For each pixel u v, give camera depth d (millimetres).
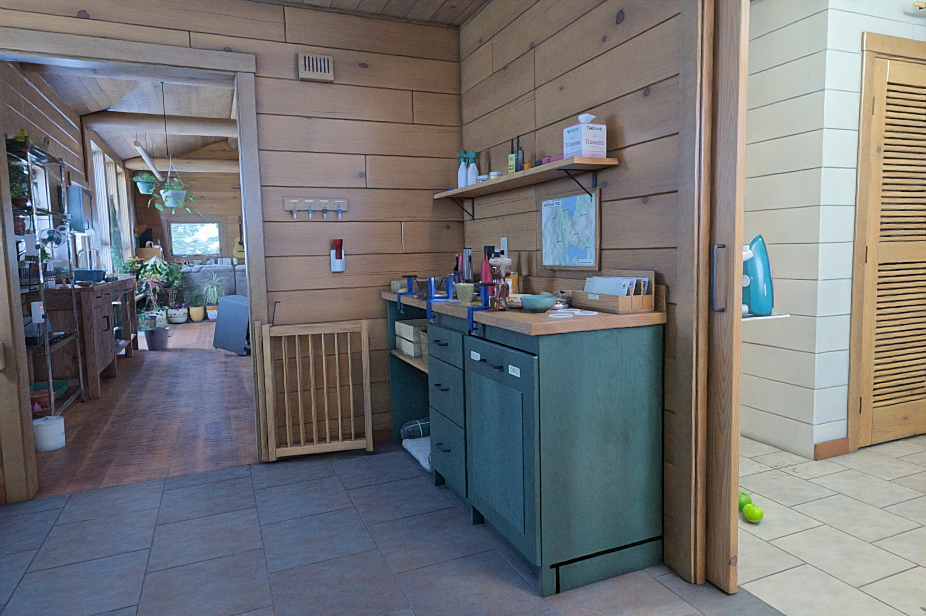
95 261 7918
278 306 3151
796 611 1796
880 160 3040
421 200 3422
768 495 2612
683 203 1872
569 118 2455
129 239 11477
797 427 3091
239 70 2969
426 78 3377
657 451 2028
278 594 1945
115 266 8291
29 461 2779
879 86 2991
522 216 2872
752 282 2033
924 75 3122
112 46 2750
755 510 2337
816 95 2893
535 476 1844
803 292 3013
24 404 2756
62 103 6832
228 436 3644
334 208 3211
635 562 2027
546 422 1840
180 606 1896
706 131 1806
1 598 1978
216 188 13539
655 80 1979
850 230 2998
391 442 3446
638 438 1991
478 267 3385
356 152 3251
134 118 7977
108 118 7858
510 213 2983
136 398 4692
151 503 2690
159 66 2846
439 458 2655
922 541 2198
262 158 3062
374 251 3335
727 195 1783
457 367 2407
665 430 2031
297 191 3144
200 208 13440
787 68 3027
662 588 1926
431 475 2927
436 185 3451
